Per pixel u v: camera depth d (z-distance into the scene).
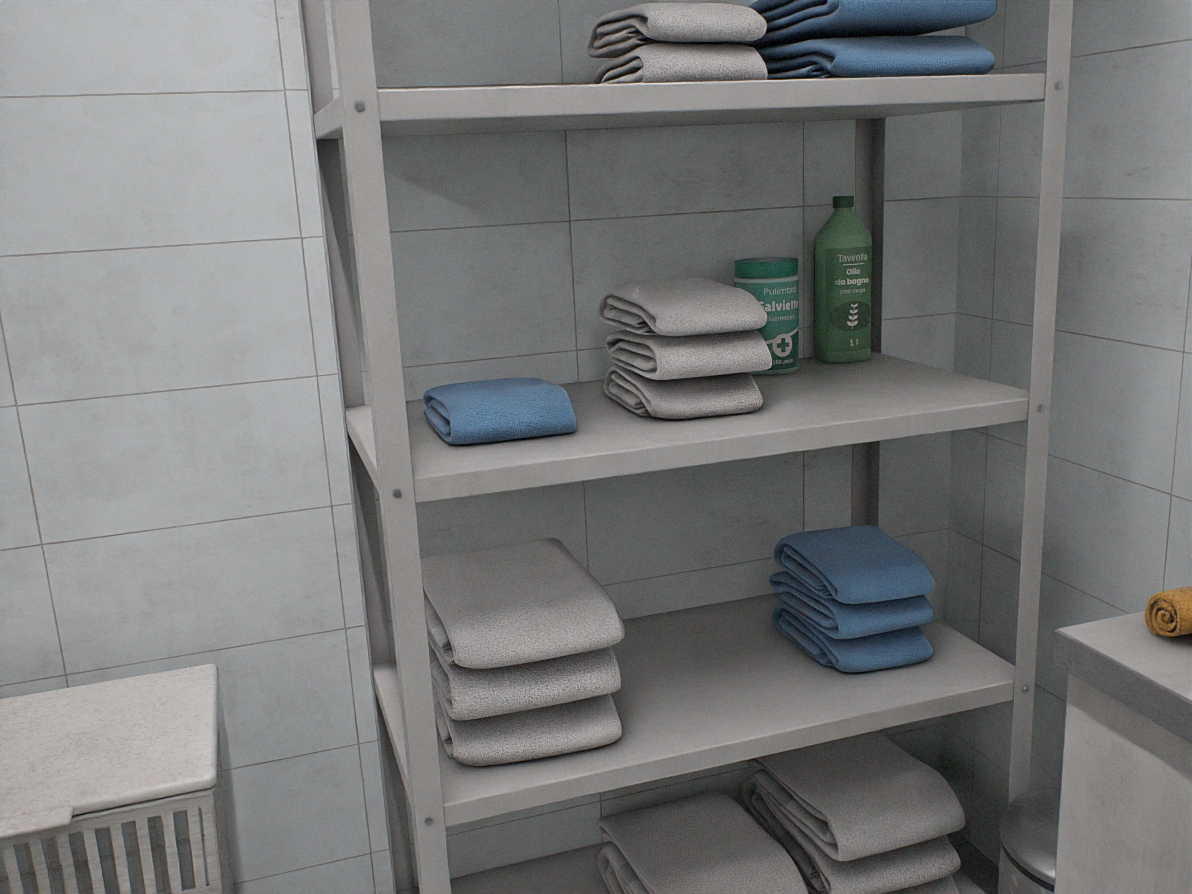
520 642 1.385
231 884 1.617
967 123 1.849
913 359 1.937
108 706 1.460
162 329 1.538
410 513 1.244
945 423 1.449
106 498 1.565
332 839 1.792
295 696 1.718
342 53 1.114
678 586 1.890
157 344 1.540
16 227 1.453
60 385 1.513
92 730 1.397
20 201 1.448
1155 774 1.041
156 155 1.487
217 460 1.601
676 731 1.489
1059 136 1.402
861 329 1.784
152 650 1.633
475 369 1.692
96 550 1.576
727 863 1.650
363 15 1.112
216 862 1.310
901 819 1.664
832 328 1.775
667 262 1.752
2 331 1.476
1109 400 1.620
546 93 1.189
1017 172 1.747
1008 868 1.468
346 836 1.799
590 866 1.887
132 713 1.437
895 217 1.862
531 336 1.708
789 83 1.274
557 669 1.426
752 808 1.896
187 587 1.628
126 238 1.498
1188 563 1.518
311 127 1.537
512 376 1.713
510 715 1.447
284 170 1.542
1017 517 1.851
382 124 1.197
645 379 1.482
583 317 1.728
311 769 1.754
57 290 1.485
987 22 1.771
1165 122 1.464
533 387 1.421
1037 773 1.883
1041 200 1.415
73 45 1.427
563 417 1.385
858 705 1.536
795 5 1.443
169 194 1.502
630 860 1.691
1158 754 1.034
